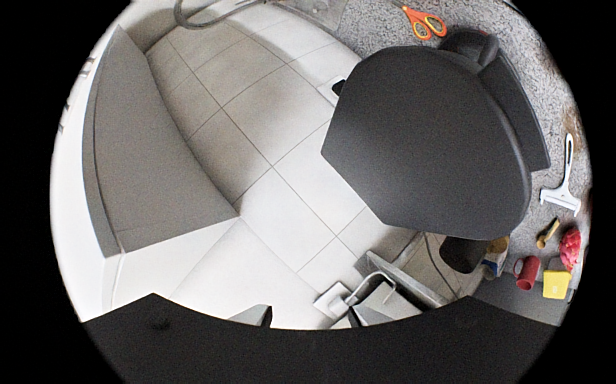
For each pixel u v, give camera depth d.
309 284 0.341
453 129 0.068
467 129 0.060
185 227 0.136
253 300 0.326
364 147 0.162
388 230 0.373
